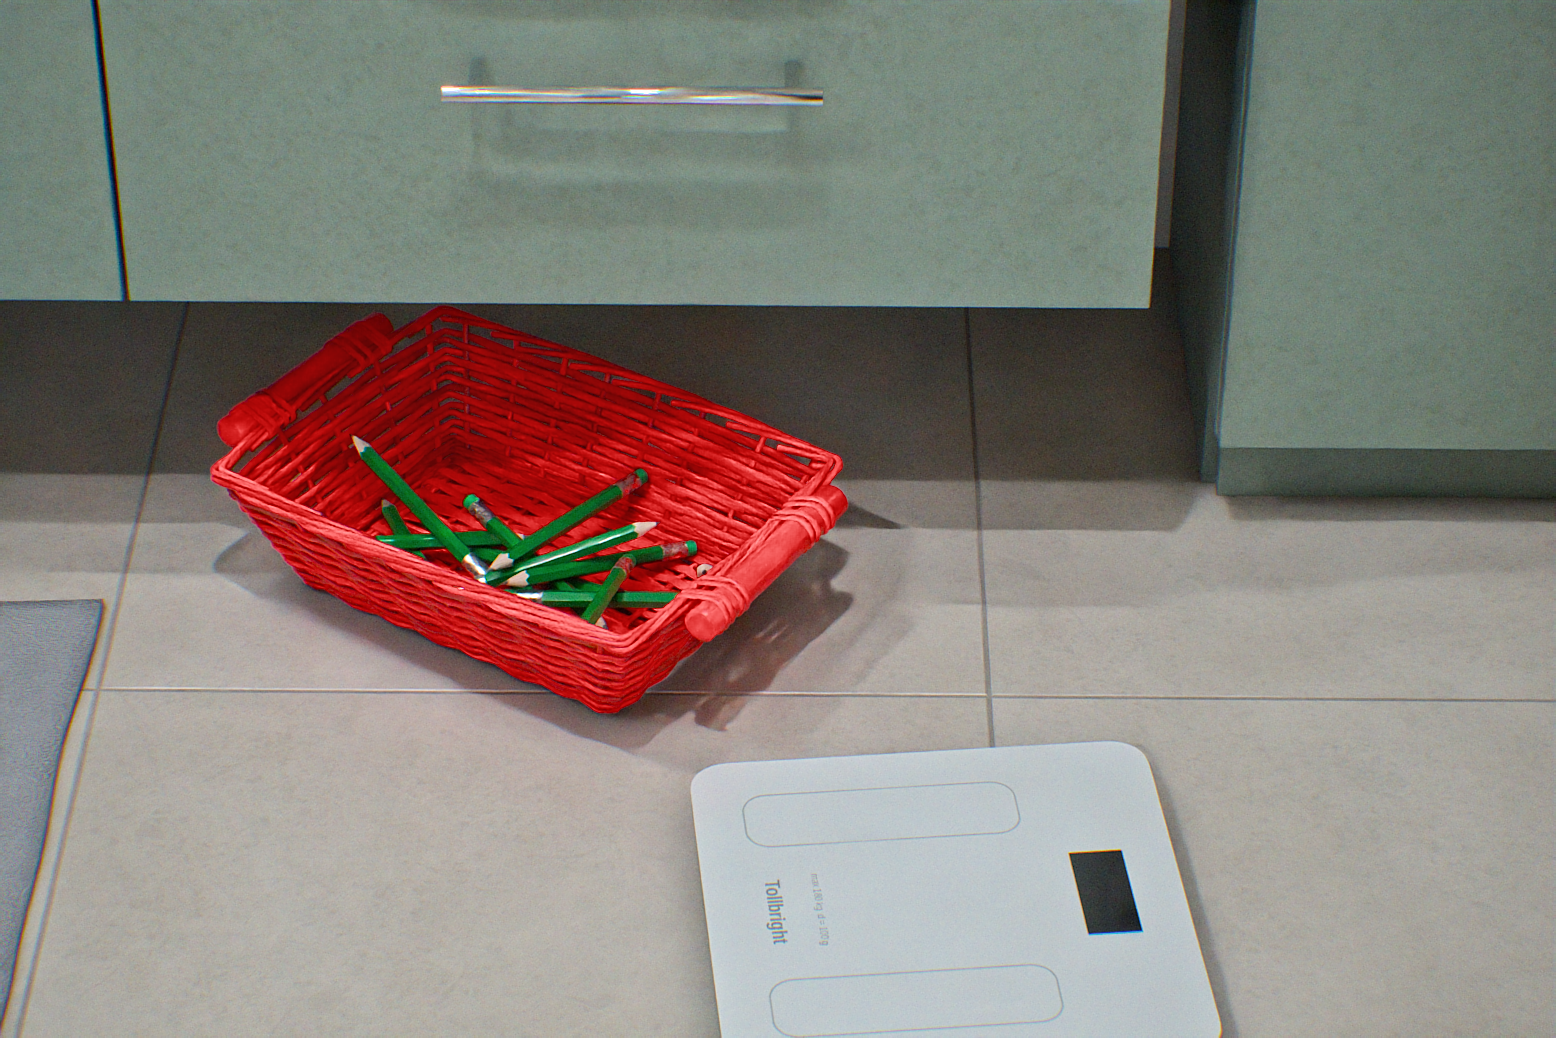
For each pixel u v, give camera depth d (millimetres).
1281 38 2637
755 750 2681
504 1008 2474
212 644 2771
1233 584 2836
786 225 2640
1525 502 2919
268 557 2854
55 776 2654
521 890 2564
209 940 2523
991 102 2586
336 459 2849
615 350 3075
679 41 2561
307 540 2742
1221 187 2811
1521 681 2747
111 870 2577
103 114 2594
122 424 2989
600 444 2877
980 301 2673
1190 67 3035
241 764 2665
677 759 2673
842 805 2588
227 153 2610
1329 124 2674
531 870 2580
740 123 2595
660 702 2722
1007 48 2563
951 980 2453
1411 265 2738
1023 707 2720
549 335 3091
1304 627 2795
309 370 2843
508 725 2701
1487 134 2678
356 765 2665
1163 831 2569
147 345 3077
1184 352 3065
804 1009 2431
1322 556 2864
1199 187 2962
